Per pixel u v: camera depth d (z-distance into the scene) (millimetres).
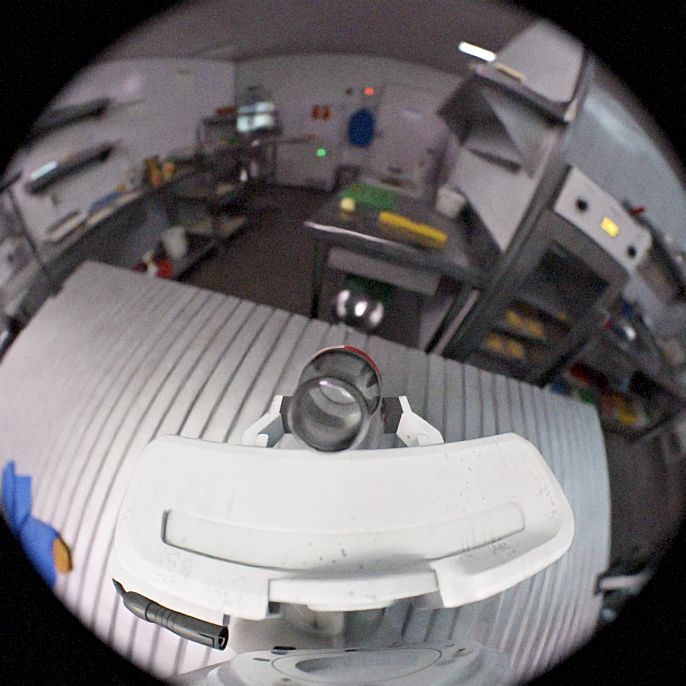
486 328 832
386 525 68
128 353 364
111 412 291
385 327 1353
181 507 63
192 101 1073
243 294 1648
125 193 872
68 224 538
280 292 1707
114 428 272
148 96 675
